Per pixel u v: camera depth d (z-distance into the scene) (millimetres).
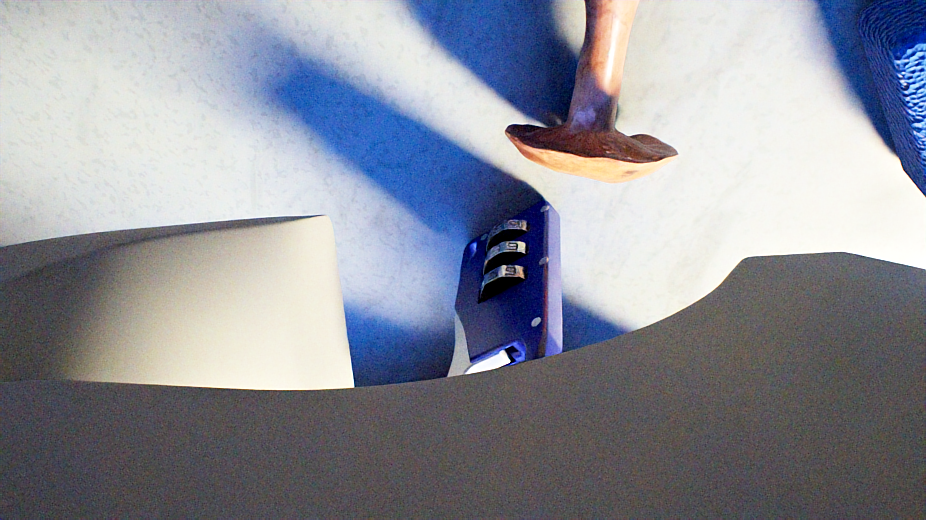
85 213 195
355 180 173
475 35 142
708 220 166
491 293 153
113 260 68
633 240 174
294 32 147
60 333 61
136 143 174
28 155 182
